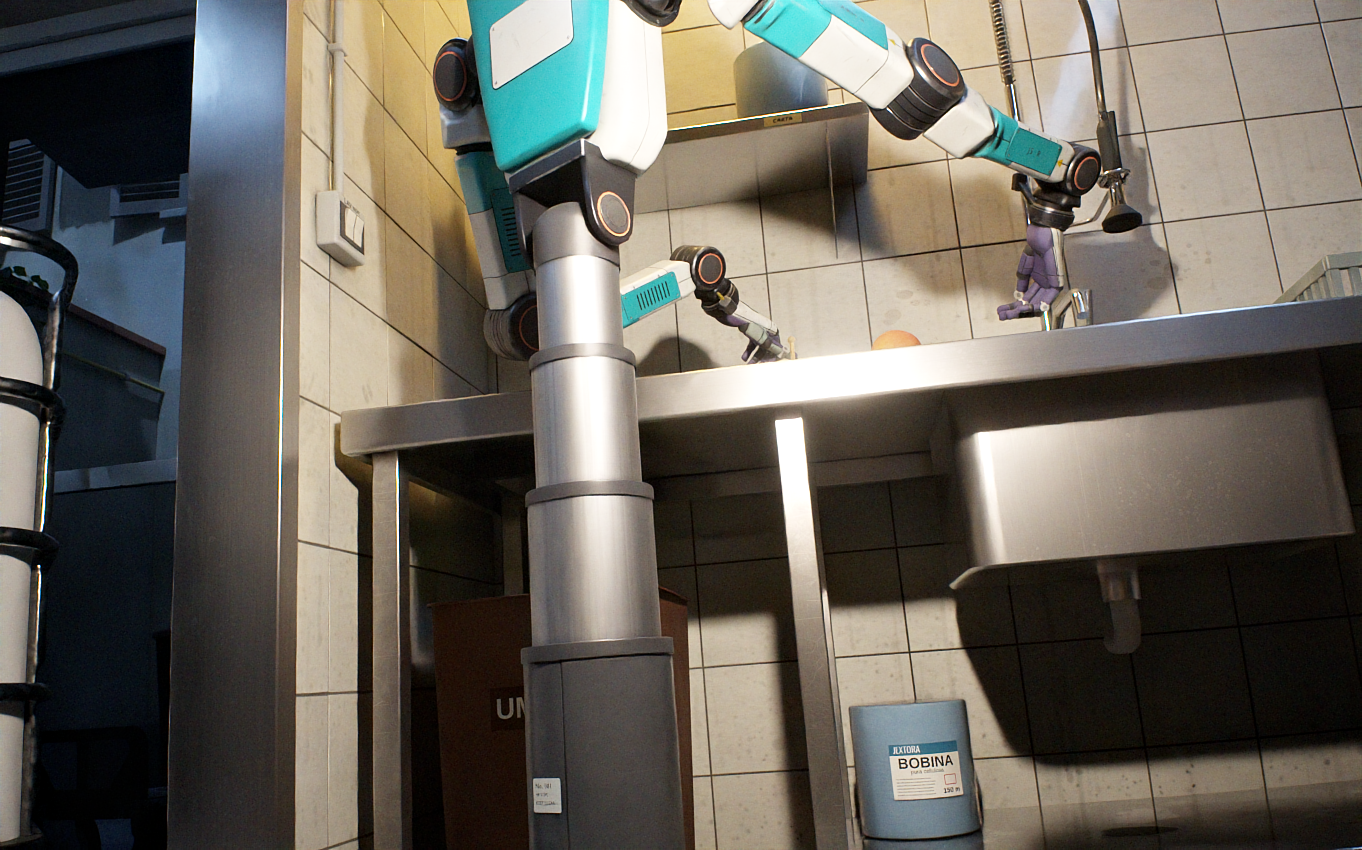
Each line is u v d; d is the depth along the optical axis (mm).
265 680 1333
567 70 1222
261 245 1470
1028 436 1501
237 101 1528
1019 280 1652
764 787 2028
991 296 2165
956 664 2022
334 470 1552
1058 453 1490
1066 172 1512
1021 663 2005
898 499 2105
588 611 1091
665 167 2119
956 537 1631
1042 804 1945
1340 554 1956
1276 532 1422
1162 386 1487
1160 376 1491
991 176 2220
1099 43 2247
